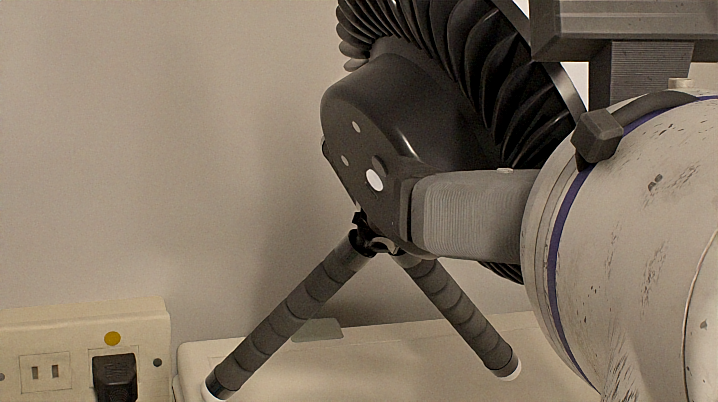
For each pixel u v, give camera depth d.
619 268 0.463
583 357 0.505
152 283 1.190
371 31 0.773
